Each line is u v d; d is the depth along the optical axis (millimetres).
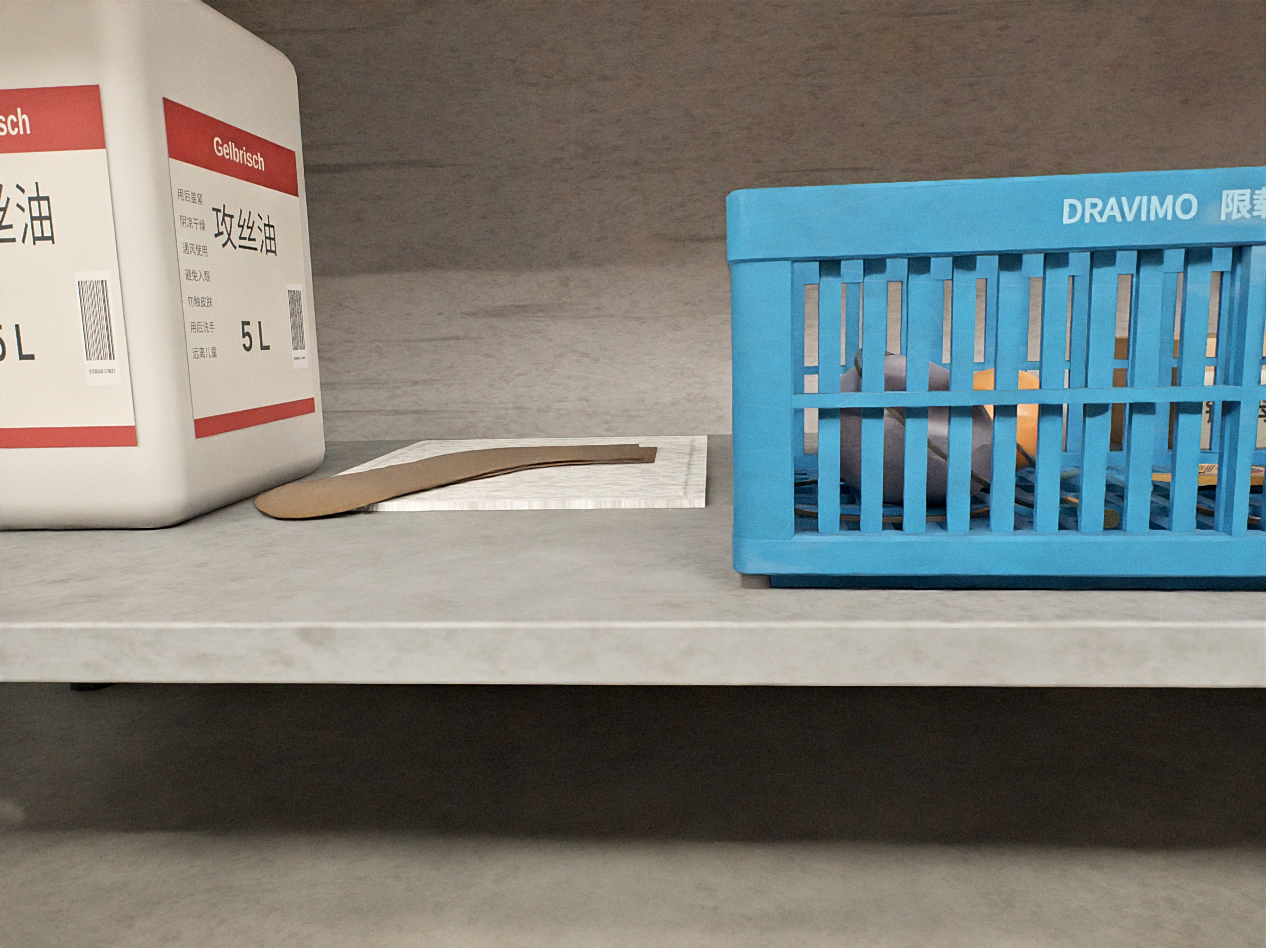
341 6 771
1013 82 739
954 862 515
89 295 414
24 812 597
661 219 776
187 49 444
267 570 359
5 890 513
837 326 296
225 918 483
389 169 788
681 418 800
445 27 767
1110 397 285
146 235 415
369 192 792
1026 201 278
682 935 459
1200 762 621
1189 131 734
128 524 435
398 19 769
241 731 711
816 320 778
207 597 324
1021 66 736
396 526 434
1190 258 282
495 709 739
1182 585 302
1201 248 281
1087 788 591
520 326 799
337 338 813
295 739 694
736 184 767
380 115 781
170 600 322
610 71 762
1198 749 639
